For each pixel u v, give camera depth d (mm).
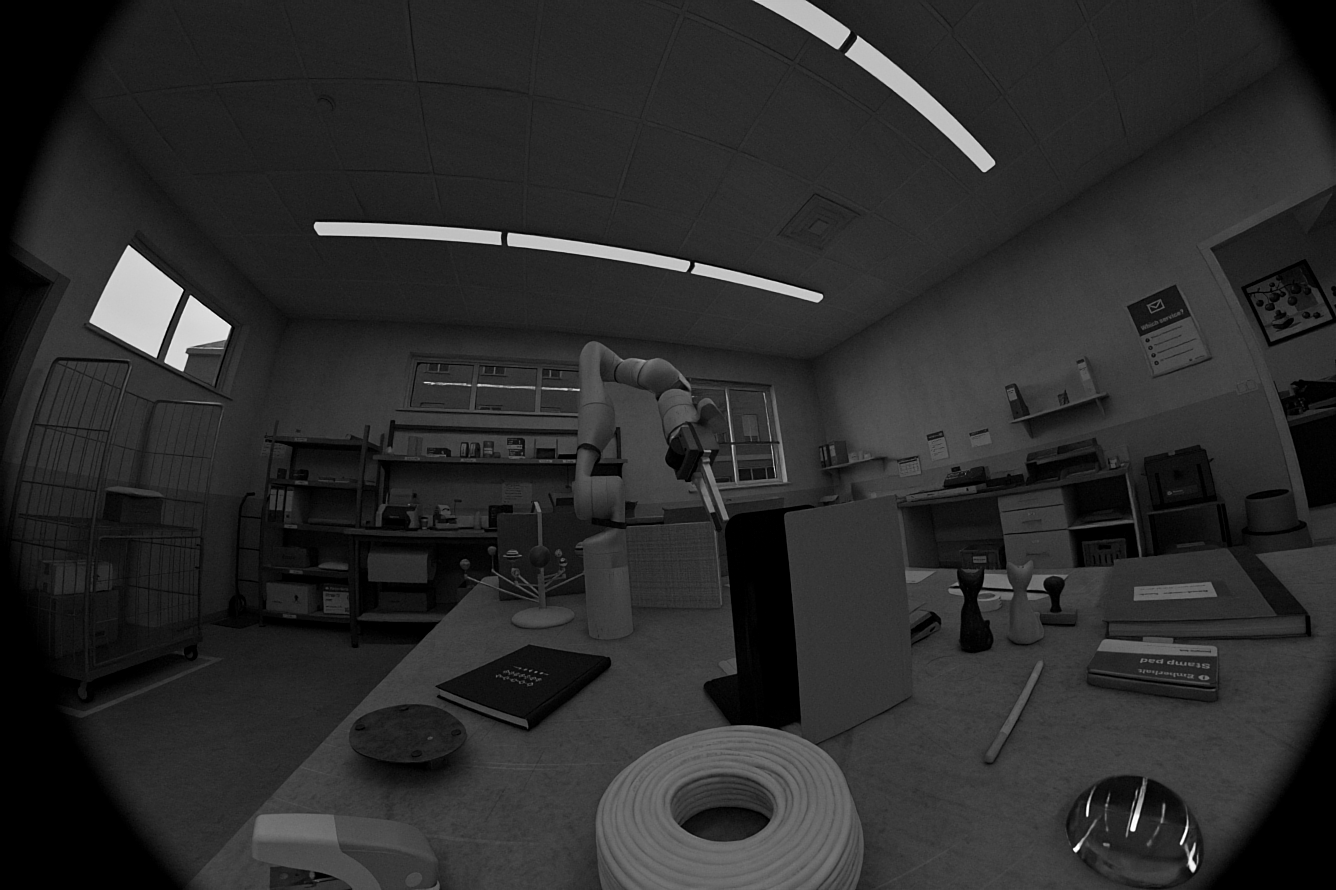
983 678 276
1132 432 1660
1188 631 163
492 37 1056
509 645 540
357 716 242
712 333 4239
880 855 119
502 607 796
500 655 491
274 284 2054
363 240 1989
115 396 776
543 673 408
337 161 1356
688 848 117
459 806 164
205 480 1507
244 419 1985
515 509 3121
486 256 2497
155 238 915
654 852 112
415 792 166
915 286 3401
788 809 140
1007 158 1732
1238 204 829
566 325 3718
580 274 2917
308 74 866
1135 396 1646
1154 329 1496
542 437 3434
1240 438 961
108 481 708
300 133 1105
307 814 74
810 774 164
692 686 402
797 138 1792
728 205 2323
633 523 2190
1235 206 850
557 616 689
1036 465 2282
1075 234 1982
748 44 1253
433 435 2981
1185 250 1222
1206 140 900
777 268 3079
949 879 88
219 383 1741
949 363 3249
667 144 1807
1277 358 1427
